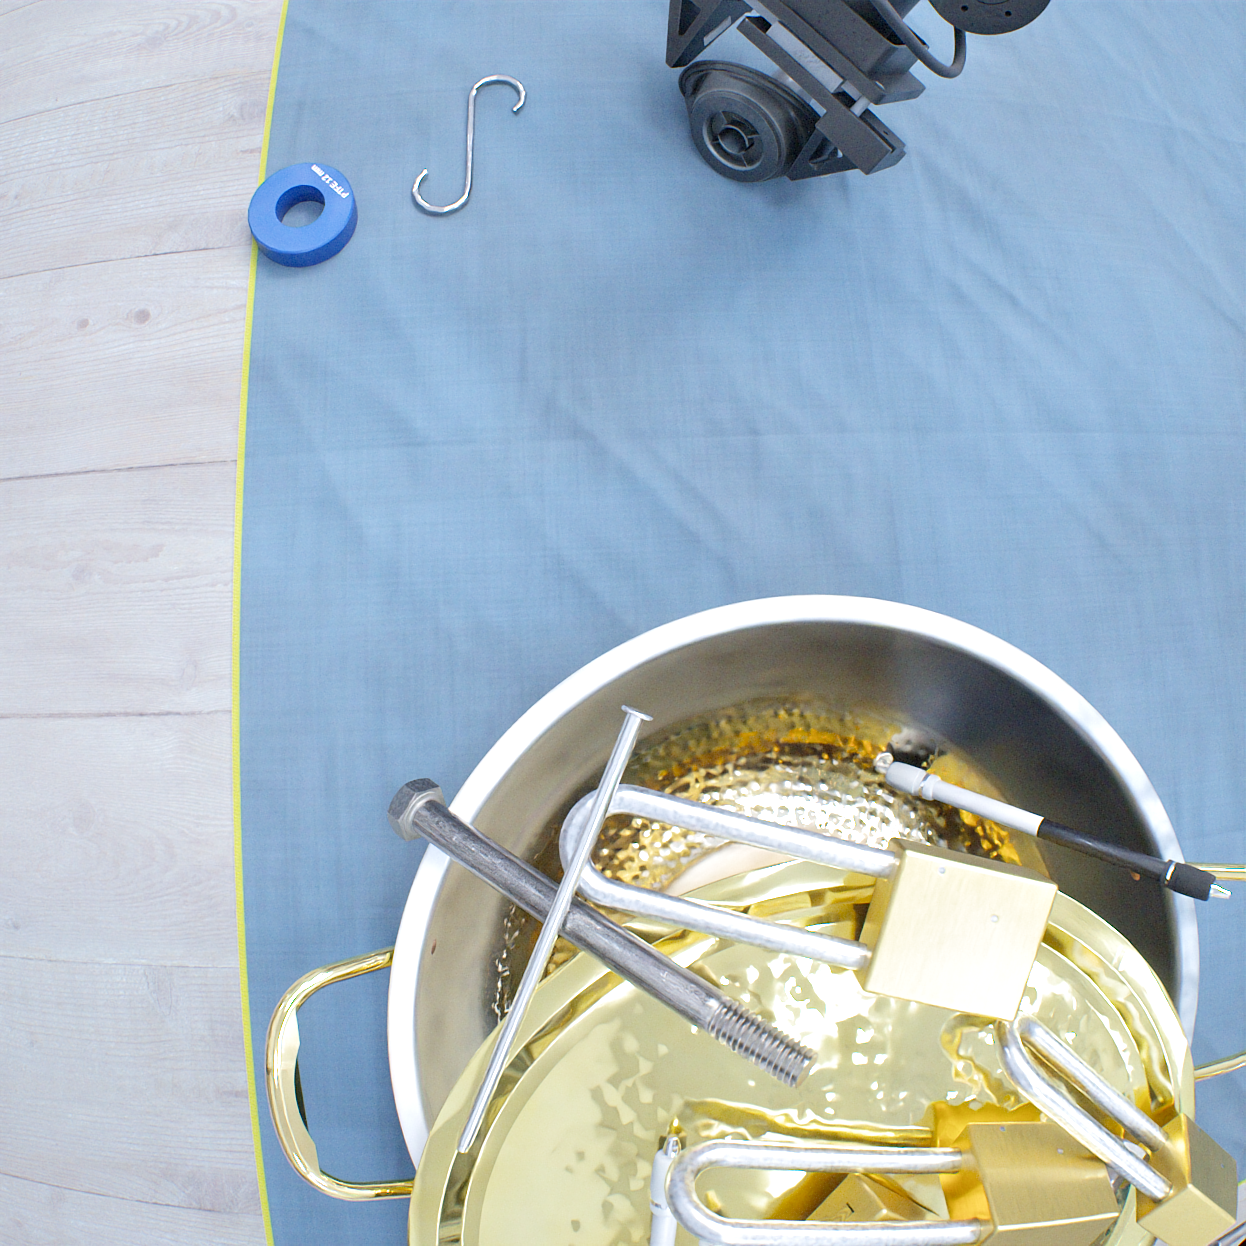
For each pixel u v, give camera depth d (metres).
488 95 0.528
